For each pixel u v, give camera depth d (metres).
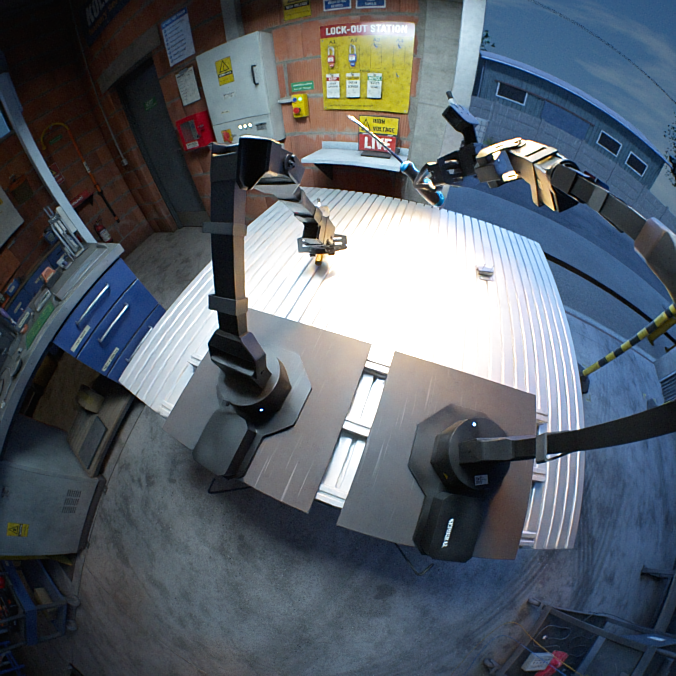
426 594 0.704
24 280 0.844
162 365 0.535
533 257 0.765
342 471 0.420
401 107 0.800
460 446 0.312
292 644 0.557
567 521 0.295
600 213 0.099
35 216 0.844
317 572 0.799
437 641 0.528
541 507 0.332
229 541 0.862
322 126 1.026
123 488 0.936
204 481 1.019
